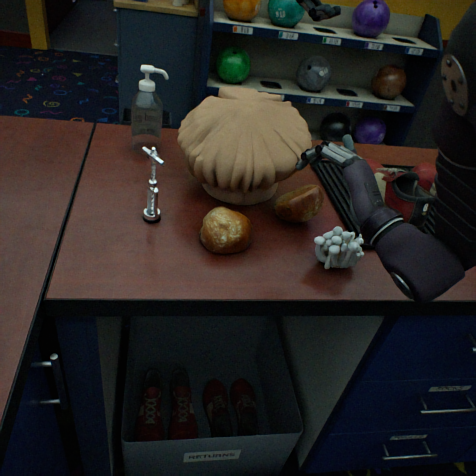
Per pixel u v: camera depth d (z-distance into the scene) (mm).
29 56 4128
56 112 3212
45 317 1498
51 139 1006
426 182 1018
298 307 703
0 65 3826
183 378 1528
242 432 1359
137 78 2686
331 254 741
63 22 5313
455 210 476
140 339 1507
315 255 794
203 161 792
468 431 1176
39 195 821
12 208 777
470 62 252
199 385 1544
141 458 1123
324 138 2864
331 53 2688
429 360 905
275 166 787
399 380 947
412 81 2728
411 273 547
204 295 671
